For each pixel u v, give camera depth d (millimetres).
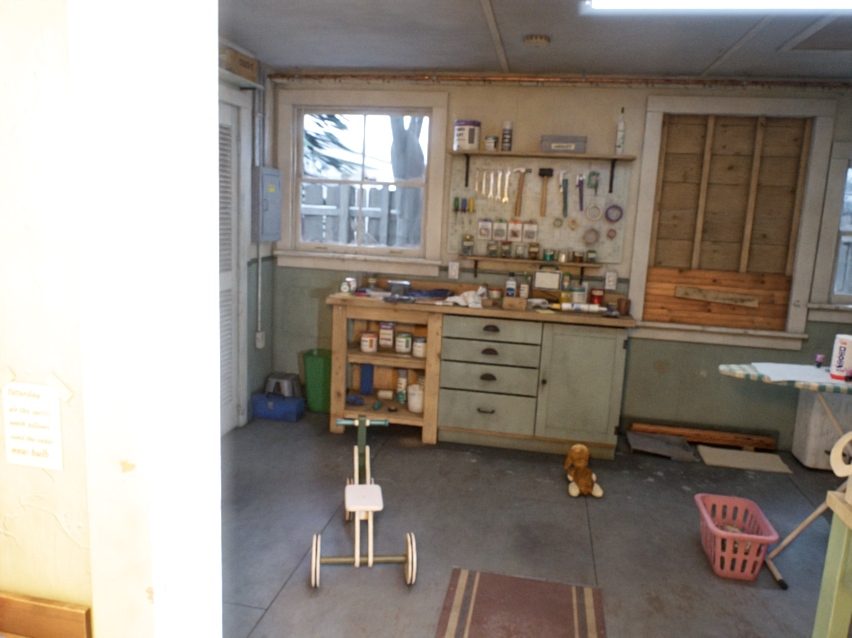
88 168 787
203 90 879
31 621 921
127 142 772
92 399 838
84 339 826
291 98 4527
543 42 3297
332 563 2536
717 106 4025
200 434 944
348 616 2356
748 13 2763
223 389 4047
